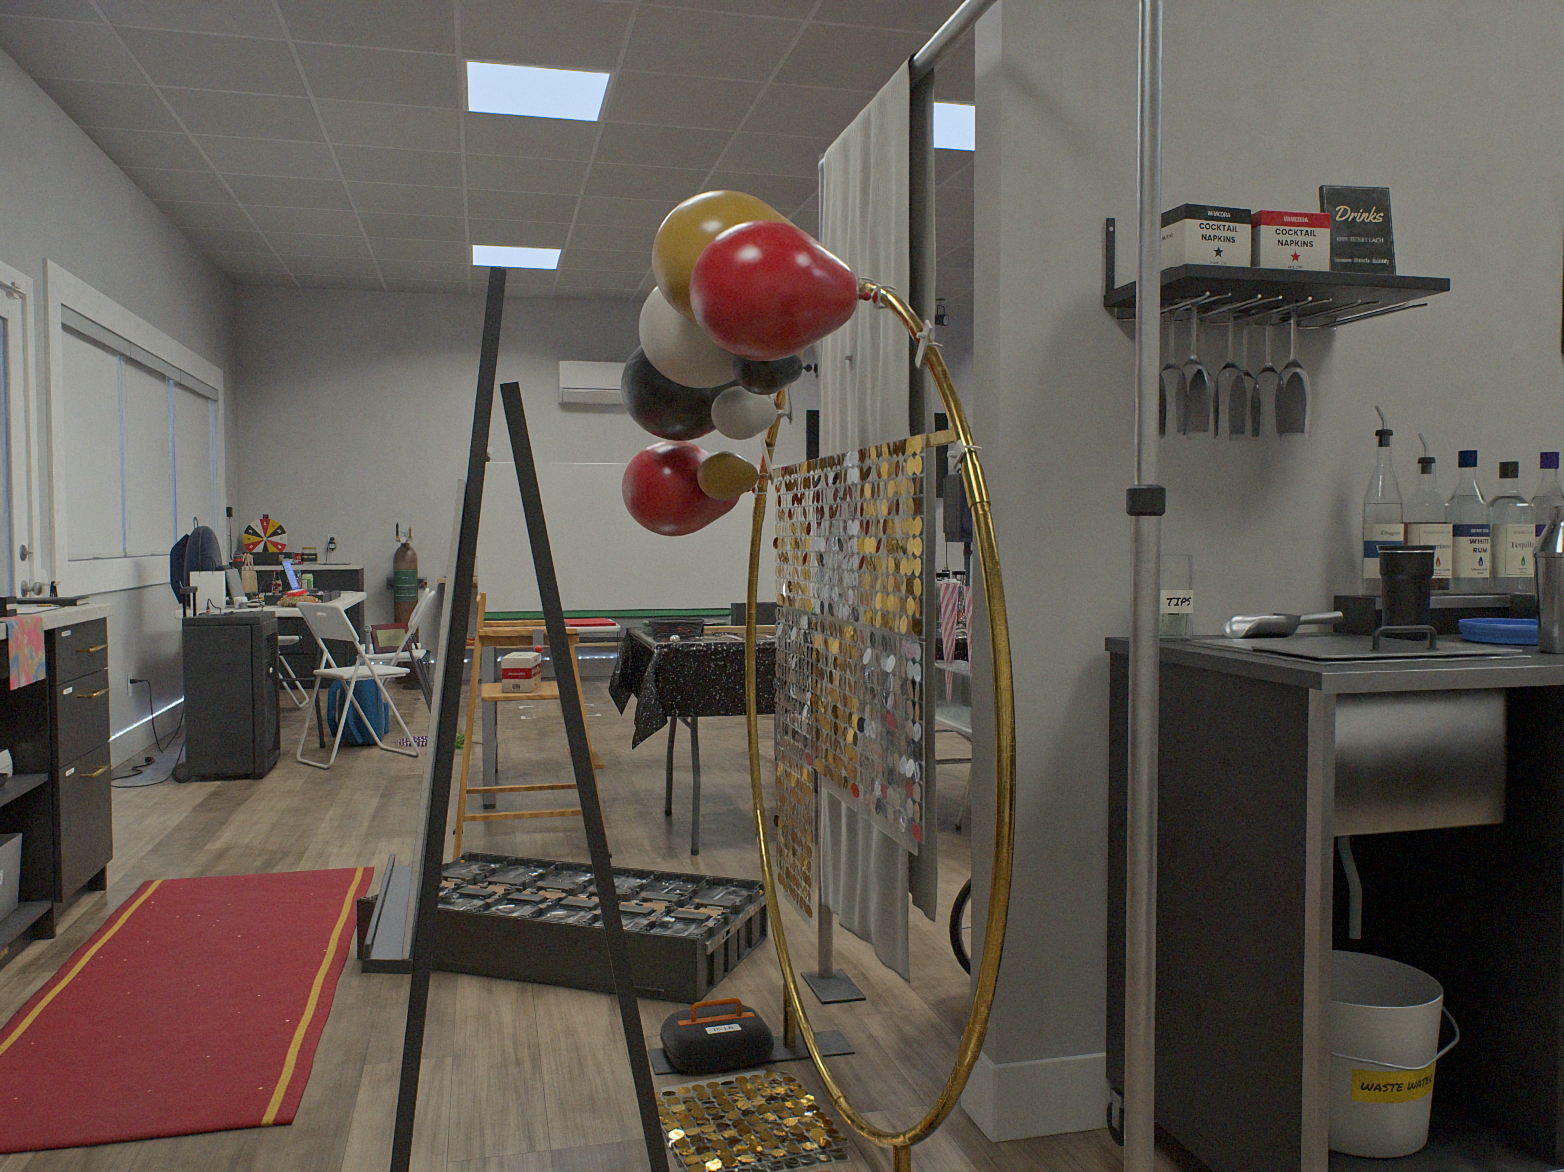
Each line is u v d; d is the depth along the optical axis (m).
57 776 3.335
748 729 2.932
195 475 7.750
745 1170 2.100
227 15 4.291
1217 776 1.893
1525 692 1.859
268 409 8.963
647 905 3.184
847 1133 2.244
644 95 5.078
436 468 9.262
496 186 6.395
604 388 9.324
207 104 5.174
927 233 2.352
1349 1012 1.824
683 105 5.197
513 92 5.006
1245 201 2.266
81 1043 2.636
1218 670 1.870
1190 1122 1.978
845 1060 2.557
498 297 1.505
